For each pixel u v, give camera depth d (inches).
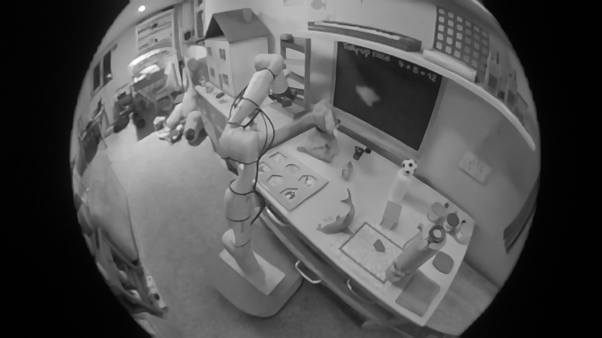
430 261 21.46
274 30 45.40
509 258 15.48
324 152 35.78
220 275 34.40
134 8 32.21
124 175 68.07
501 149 18.54
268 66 25.24
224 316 35.17
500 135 18.08
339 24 25.13
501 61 12.31
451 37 16.63
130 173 69.49
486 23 10.28
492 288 17.00
